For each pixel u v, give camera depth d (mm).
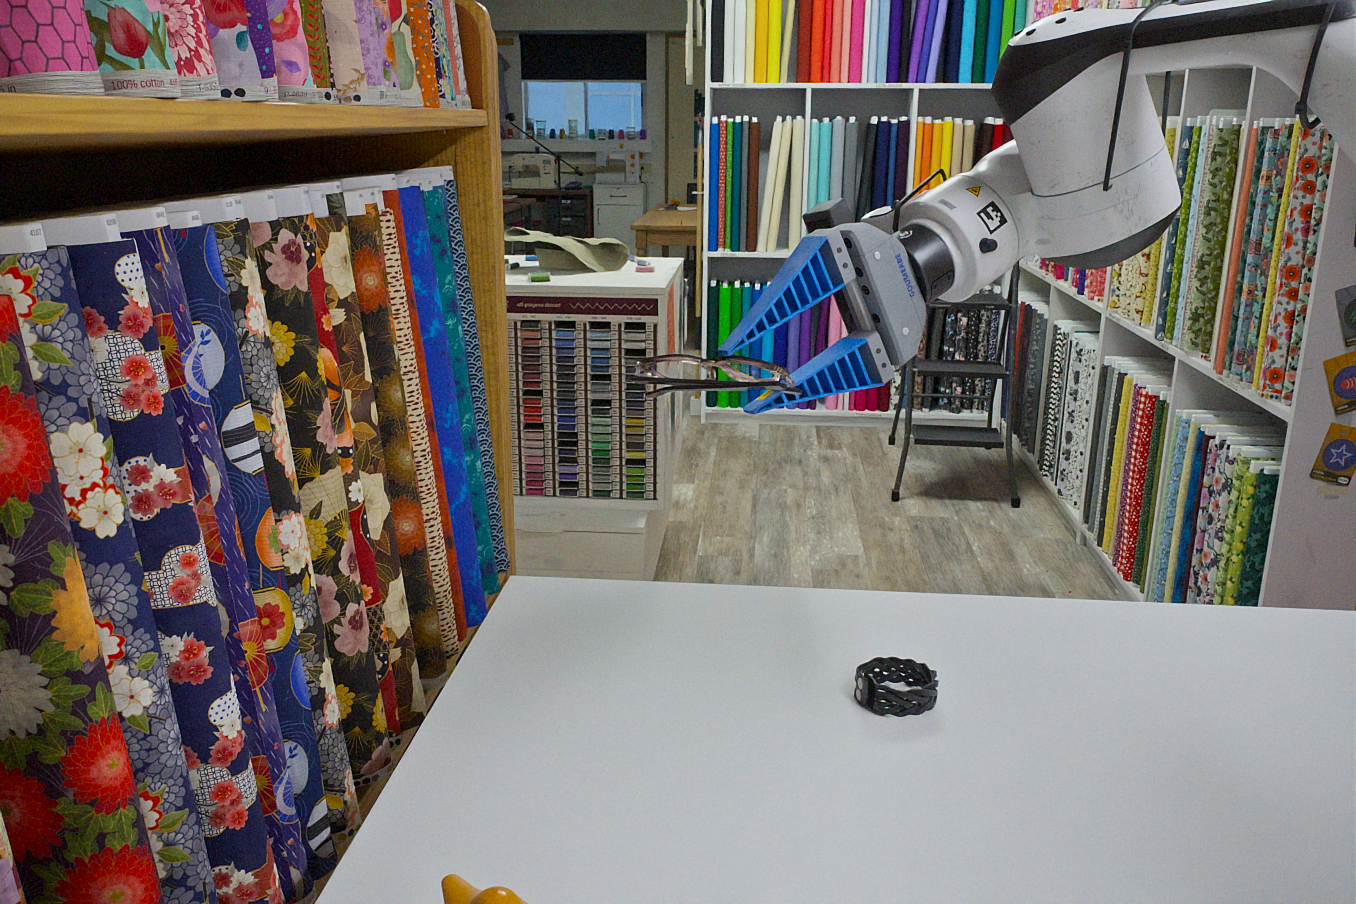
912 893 771
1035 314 4515
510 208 7961
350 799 1045
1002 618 1198
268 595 919
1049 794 885
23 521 663
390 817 851
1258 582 2471
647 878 785
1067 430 3937
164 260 799
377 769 1134
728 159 4931
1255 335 2474
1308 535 2345
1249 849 820
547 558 2965
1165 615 1208
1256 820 854
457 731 971
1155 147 797
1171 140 3077
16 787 708
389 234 1257
